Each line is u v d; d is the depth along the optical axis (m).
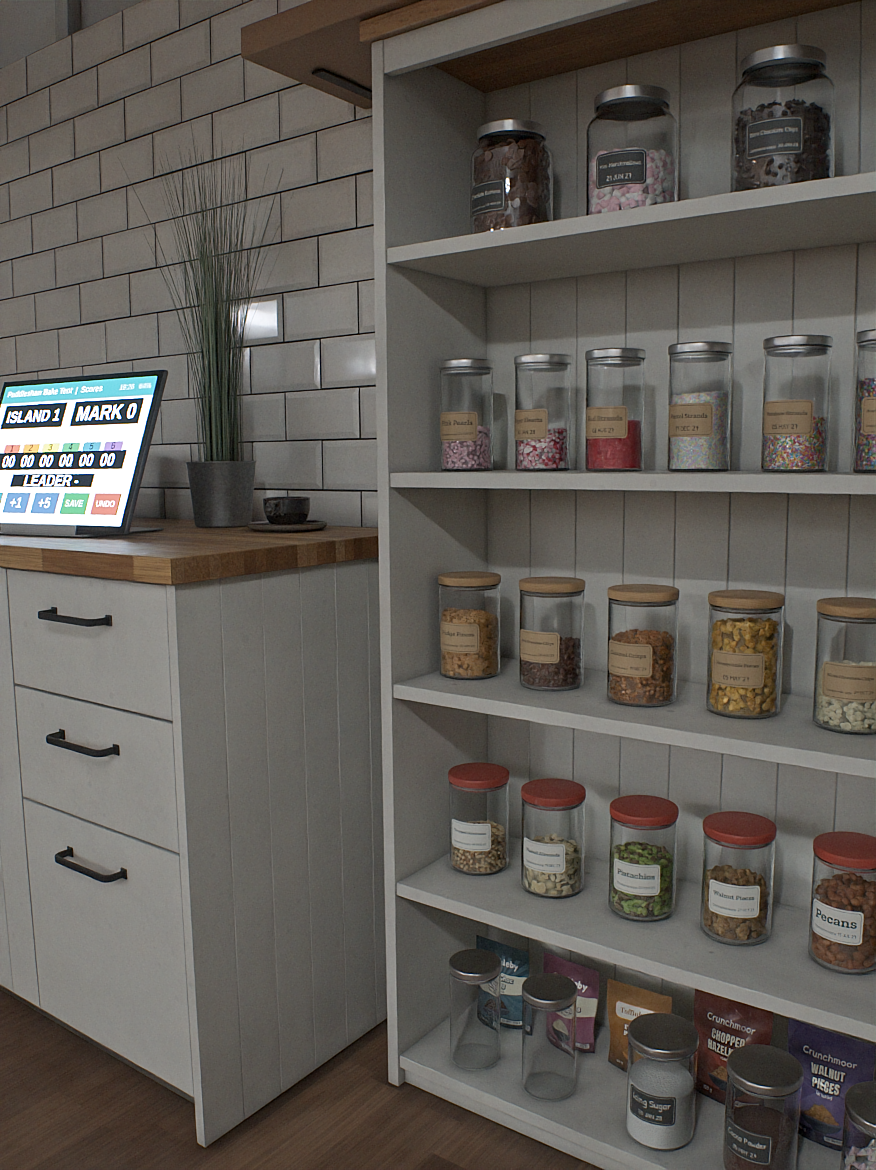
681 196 1.458
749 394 1.432
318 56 1.548
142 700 1.432
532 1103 1.490
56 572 1.504
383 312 1.466
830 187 1.081
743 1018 1.455
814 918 1.299
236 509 1.922
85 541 1.629
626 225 1.230
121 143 2.229
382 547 1.516
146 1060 1.535
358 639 1.690
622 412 1.378
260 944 1.542
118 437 1.727
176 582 1.347
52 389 1.846
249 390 2.062
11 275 2.543
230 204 2.041
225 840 1.468
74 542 1.611
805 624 1.420
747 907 1.342
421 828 1.627
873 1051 1.330
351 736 1.692
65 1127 1.516
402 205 1.478
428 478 1.455
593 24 1.368
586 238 1.298
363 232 1.836
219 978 1.474
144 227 2.207
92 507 1.706
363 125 1.808
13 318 2.551
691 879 1.569
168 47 2.097
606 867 1.629
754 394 1.428
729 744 1.224
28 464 1.818
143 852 1.473
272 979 1.569
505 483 1.377
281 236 1.965
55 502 1.754
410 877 1.599
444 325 1.585
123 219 2.245
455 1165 1.435
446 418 1.530
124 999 1.551
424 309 1.540
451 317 1.600
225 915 1.477
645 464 1.541
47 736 1.535
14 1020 1.817
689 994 1.592
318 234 1.906
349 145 1.833
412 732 1.589
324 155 1.871
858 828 1.404
